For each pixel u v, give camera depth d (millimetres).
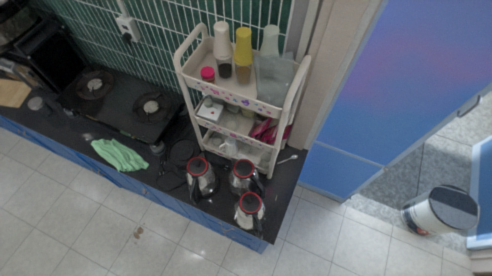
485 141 2357
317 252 2077
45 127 1656
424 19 819
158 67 1517
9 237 2158
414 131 1224
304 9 852
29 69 1550
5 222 2217
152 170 1506
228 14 990
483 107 2736
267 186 1452
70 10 1421
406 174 2386
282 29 942
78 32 1578
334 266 2027
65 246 2119
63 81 1766
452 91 978
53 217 2233
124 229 2179
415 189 2317
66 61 1738
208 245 2111
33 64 1460
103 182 2381
